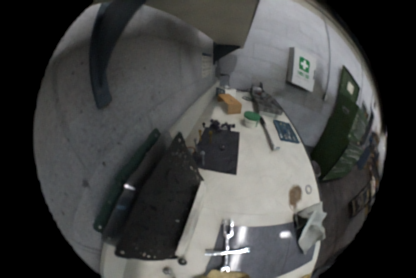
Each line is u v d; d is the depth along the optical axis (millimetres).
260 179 314
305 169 311
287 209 208
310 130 1115
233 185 305
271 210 221
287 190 262
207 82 731
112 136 144
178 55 301
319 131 1047
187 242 138
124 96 157
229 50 675
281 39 591
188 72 414
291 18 295
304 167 320
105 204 73
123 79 139
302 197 222
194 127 542
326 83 605
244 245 149
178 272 74
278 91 1011
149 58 185
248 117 509
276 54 746
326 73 521
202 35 429
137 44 127
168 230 129
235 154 404
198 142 456
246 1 63
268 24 518
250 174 333
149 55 180
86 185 67
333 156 671
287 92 973
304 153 382
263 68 911
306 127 1120
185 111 460
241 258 115
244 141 462
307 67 582
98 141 109
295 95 949
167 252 99
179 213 173
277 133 508
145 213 100
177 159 193
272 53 758
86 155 79
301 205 200
